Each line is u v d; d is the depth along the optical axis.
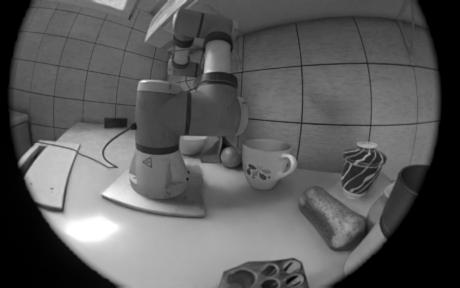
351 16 0.248
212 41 0.281
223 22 0.293
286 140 0.394
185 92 0.224
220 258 0.065
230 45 0.307
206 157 0.378
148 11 0.818
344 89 0.286
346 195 0.129
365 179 0.099
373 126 0.205
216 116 0.218
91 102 0.542
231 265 0.055
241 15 0.417
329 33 0.316
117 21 0.627
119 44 0.677
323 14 0.306
